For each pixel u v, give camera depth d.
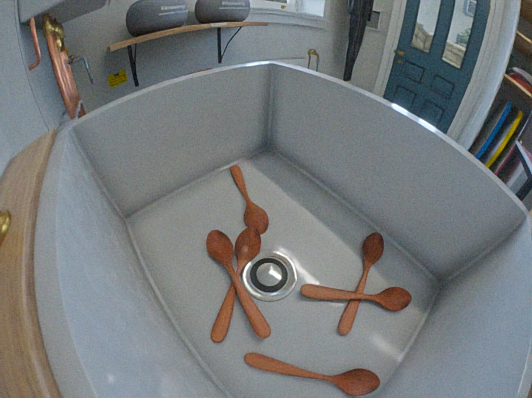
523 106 0.639
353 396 0.191
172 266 0.322
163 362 0.136
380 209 0.366
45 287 0.068
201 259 0.336
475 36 0.702
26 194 0.102
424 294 0.292
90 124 0.225
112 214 0.293
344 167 0.392
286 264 0.337
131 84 0.869
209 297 0.294
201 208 0.407
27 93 0.215
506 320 0.083
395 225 0.351
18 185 0.109
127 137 0.287
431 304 0.275
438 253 0.289
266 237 0.371
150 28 0.557
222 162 0.479
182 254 0.339
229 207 0.412
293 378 0.217
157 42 0.801
